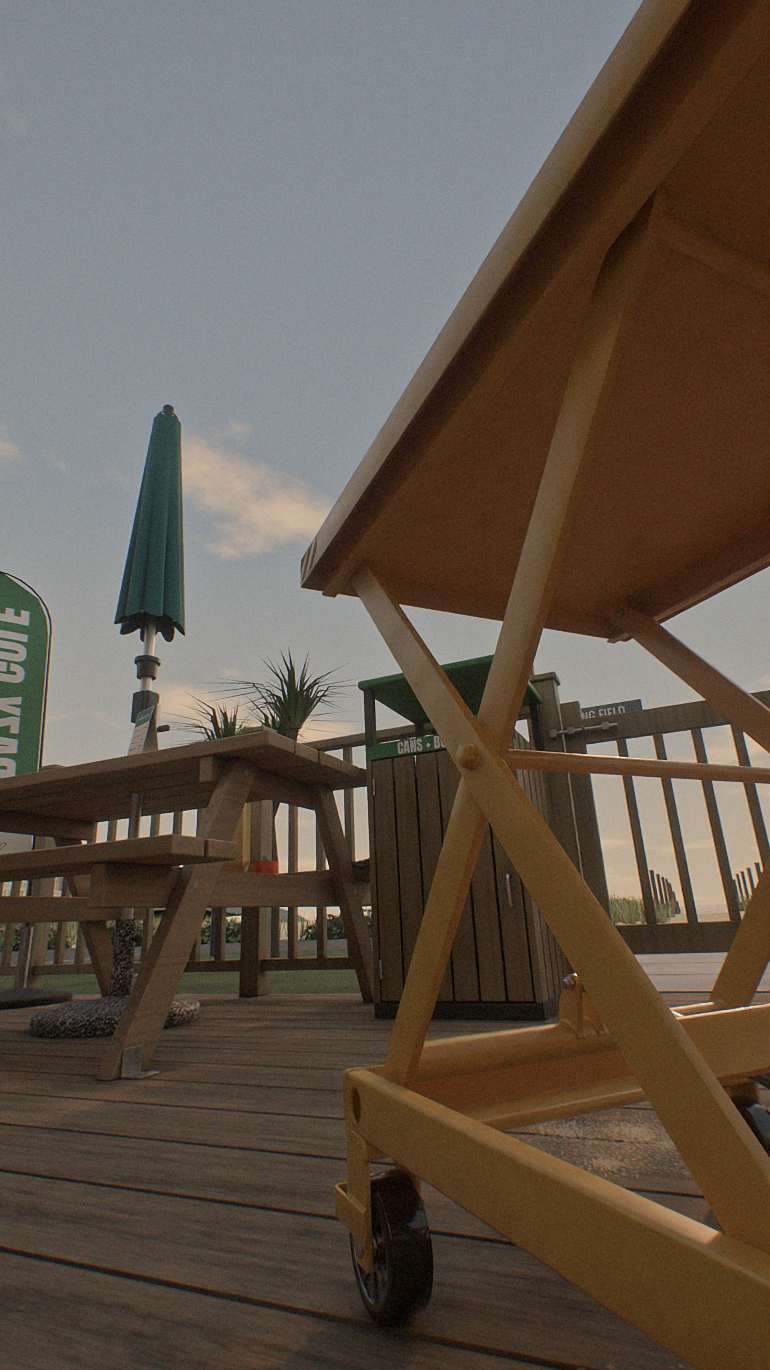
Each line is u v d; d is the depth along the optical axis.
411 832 1.952
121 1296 0.497
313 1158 0.769
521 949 1.732
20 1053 1.561
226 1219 0.620
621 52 0.295
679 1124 0.260
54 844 3.332
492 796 0.402
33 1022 1.846
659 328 0.446
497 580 0.773
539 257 0.381
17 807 2.293
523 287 0.394
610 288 0.361
